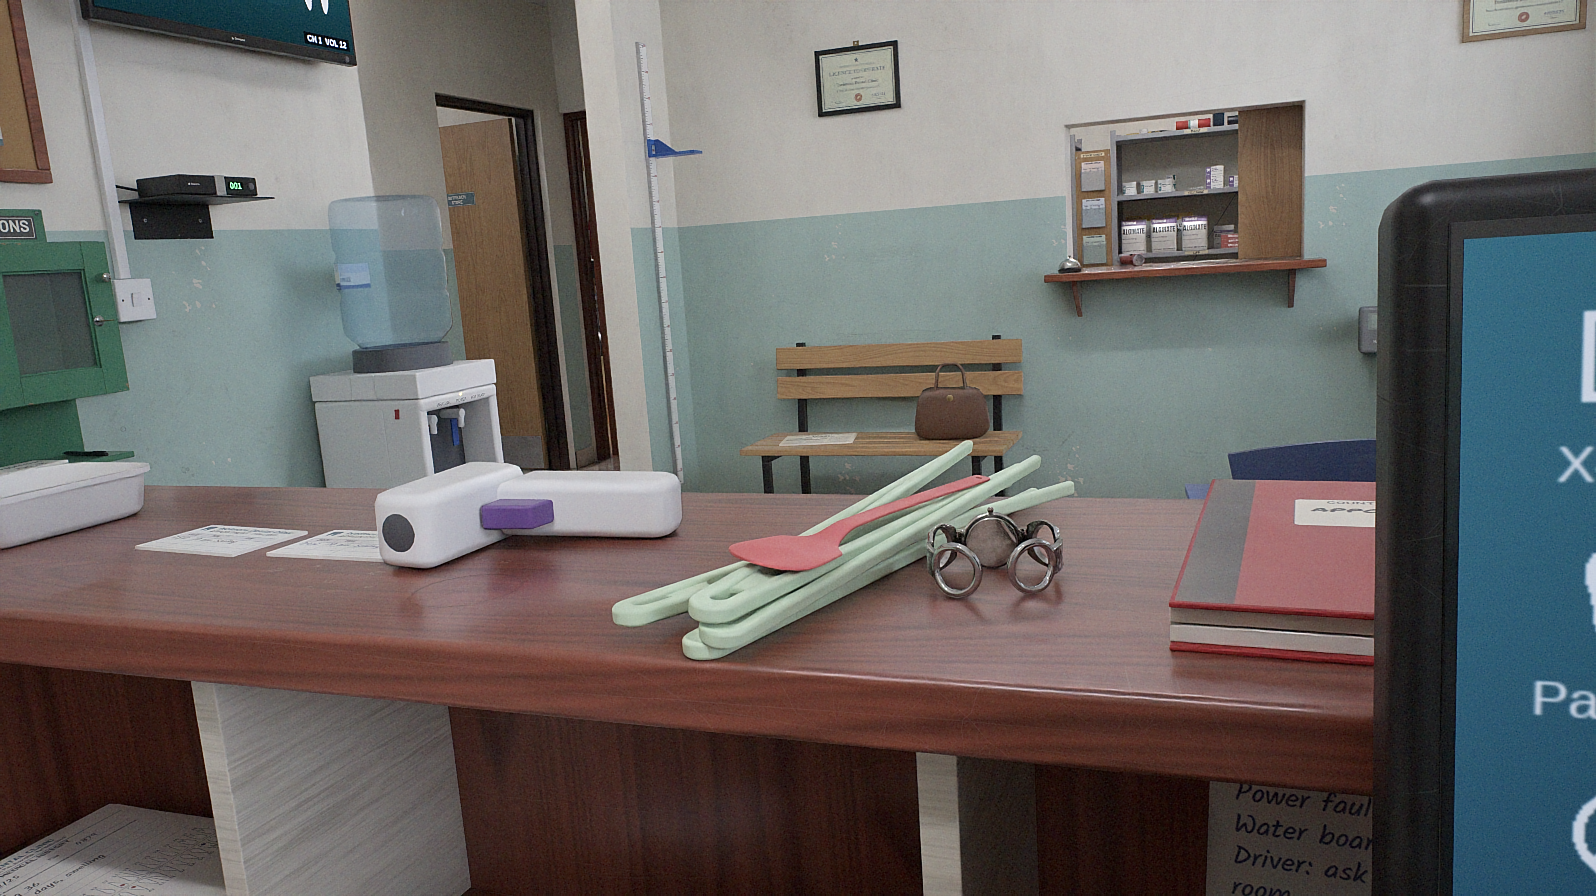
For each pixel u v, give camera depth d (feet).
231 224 8.599
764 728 1.424
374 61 16.729
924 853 1.450
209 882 2.373
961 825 1.437
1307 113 12.522
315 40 8.950
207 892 2.334
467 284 21.727
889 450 13.268
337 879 2.117
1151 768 1.256
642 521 2.081
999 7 13.470
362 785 2.178
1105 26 13.094
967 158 13.931
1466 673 0.820
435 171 18.006
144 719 2.773
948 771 1.416
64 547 2.386
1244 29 12.590
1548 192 0.778
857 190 14.500
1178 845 1.902
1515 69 11.766
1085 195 25.680
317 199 9.407
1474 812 0.827
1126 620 1.488
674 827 2.265
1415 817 0.846
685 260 15.543
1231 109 12.953
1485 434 0.800
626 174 14.199
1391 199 12.387
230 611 1.820
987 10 13.525
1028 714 1.295
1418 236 0.809
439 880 2.389
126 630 1.814
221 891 2.334
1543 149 11.808
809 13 14.297
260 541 2.284
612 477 2.118
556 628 1.618
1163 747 1.246
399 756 2.275
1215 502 1.831
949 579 1.724
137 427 7.859
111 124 7.680
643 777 2.270
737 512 2.278
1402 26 12.052
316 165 9.397
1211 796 1.862
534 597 1.780
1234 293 13.131
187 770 2.751
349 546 2.187
